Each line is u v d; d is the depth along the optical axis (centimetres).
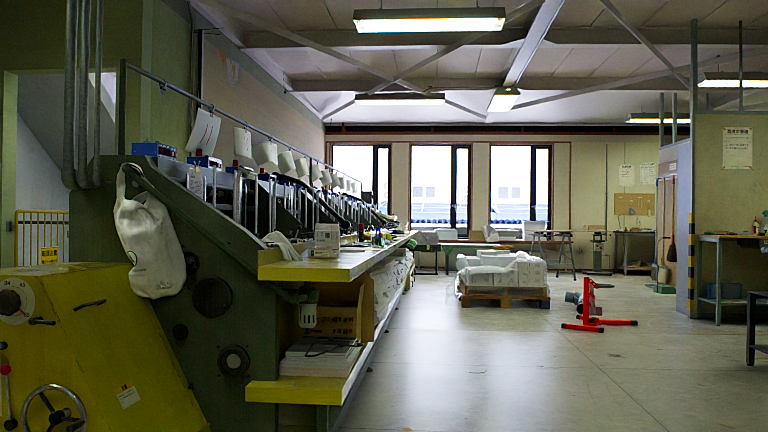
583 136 1161.1
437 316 610.4
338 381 243.9
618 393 338.2
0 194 459.9
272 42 673.8
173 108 507.3
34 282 188.0
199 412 242.8
